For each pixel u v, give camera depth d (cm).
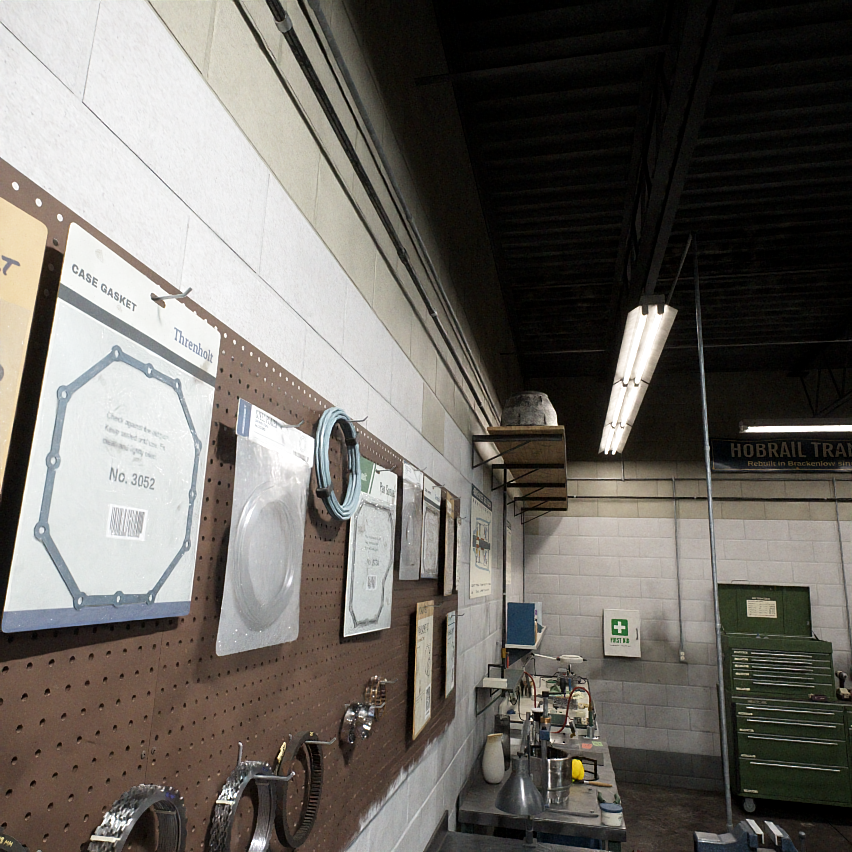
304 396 116.0
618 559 666.3
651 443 684.5
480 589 357.4
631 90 303.1
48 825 58.2
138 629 70.7
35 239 53.4
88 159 68.5
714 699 619.0
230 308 96.9
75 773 61.5
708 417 677.8
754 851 214.2
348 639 137.1
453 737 272.7
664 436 683.2
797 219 399.2
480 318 377.8
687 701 623.5
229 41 97.8
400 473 181.1
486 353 401.0
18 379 51.5
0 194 54.2
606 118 322.0
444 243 268.0
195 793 80.9
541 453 379.3
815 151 340.5
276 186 112.9
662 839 484.0
